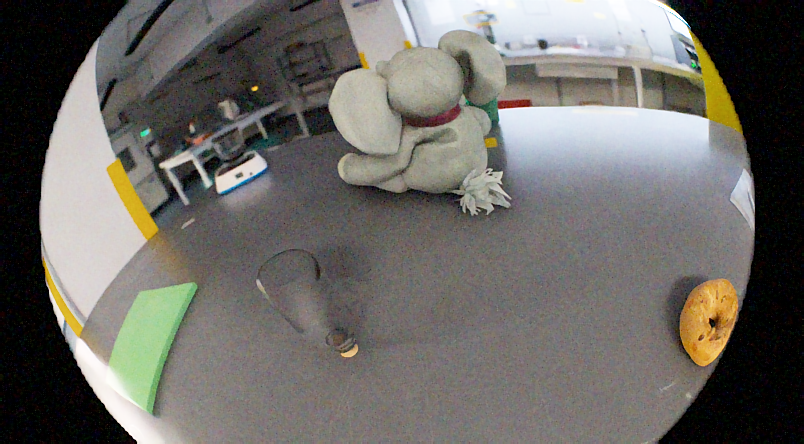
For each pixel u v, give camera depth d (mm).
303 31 5760
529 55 1603
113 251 515
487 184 321
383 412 166
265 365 219
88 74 305
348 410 172
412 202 385
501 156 431
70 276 343
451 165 356
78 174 388
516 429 130
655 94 1837
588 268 218
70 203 365
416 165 359
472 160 358
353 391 186
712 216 187
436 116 317
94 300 420
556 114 536
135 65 3230
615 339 155
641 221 236
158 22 2210
